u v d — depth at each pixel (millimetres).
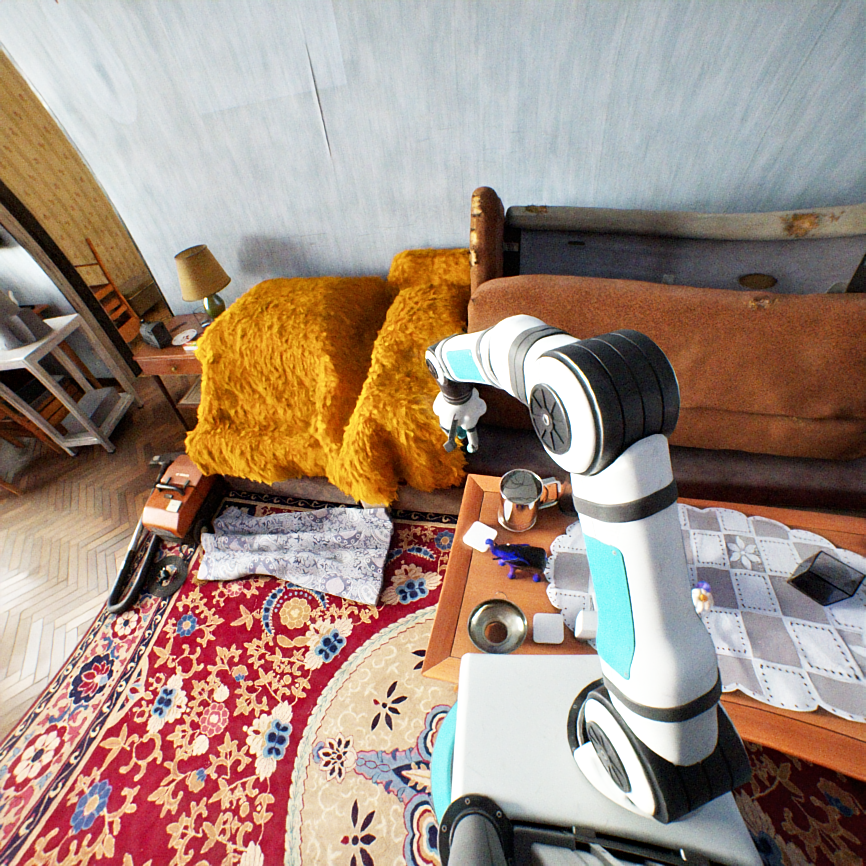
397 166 1454
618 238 1287
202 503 1736
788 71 1058
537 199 1453
